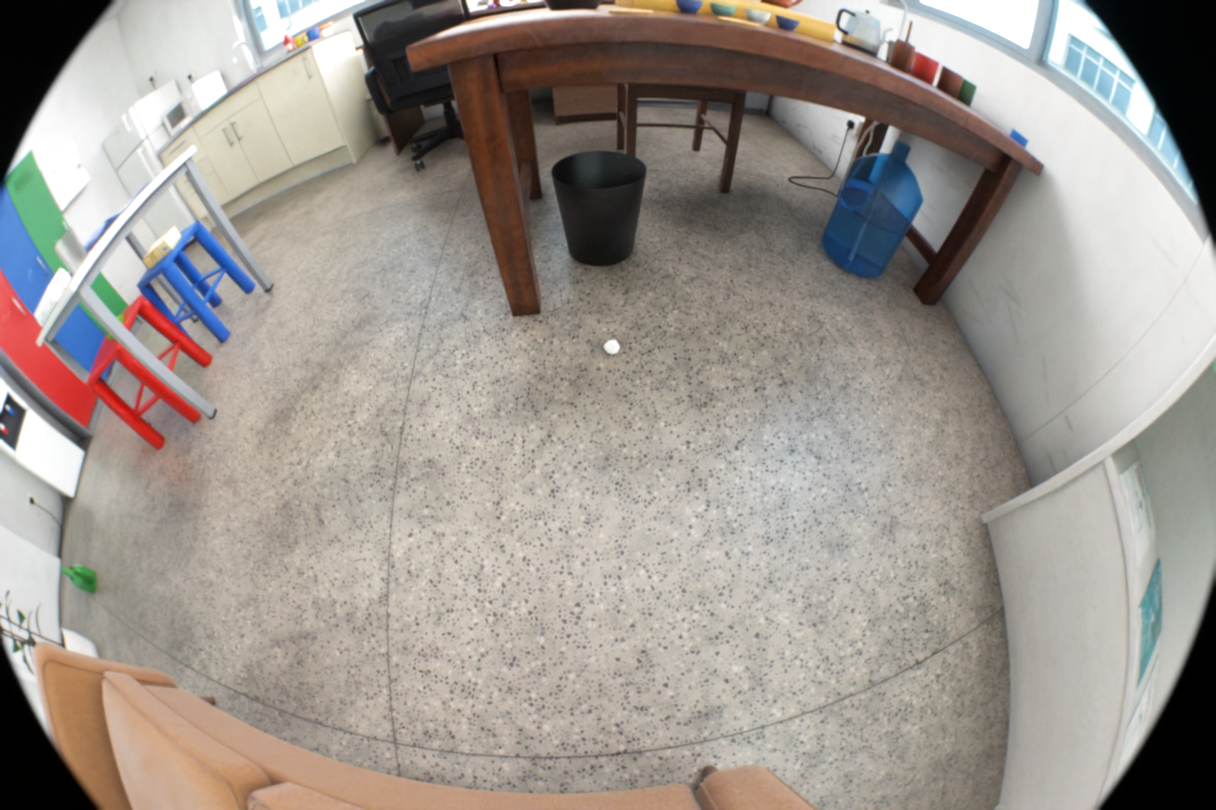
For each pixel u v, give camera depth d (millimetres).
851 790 412
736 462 794
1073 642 265
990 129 397
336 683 561
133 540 651
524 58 465
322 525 736
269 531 721
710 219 1232
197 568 648
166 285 940
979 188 634
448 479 792
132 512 703
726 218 1238
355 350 987
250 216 1685
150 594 572
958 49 469
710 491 765
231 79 1130
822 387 880
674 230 1195
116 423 915
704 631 630
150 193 460
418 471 802
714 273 1084
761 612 639
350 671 579
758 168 1473
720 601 656
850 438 808
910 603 605
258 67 1145
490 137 572
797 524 720
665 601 663
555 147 1583
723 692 569
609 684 589
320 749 473
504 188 674
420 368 941
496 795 368
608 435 834
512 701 573
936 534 672
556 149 1569
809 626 615
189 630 551
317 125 1465
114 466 795
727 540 714
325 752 471
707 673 590
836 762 457
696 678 587
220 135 1190
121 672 207
